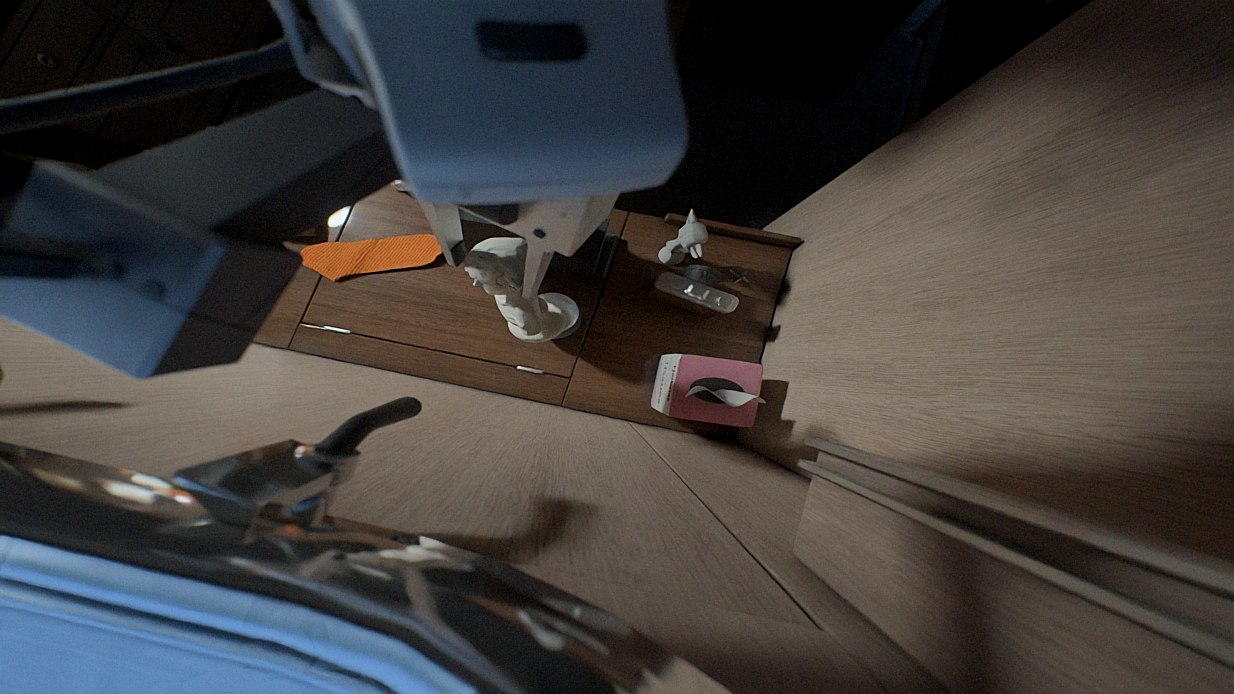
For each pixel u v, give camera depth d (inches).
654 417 25.16
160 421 8.51
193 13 50.43
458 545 5.92
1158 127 9.68
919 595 5.41
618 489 10.35
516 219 6.97
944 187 15.67
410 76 2.88
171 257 2.89
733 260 26.51
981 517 5.01
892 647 5.57
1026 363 10.69
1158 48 10.25
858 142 59.59
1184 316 8.16
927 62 55.91
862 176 21.66
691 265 24.54
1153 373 8.31
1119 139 10.40
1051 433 9.63
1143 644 3.47
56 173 2.88
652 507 9.47
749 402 20.44
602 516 8.25
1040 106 12.89
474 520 6.86
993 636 4.49
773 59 55.04
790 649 5.05
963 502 5.27
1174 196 8.96
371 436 10.57
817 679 4.58
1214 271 7.98
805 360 20.85
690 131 60.12
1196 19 9.69
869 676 4.88
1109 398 8.84
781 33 50.92
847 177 23.16
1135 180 9.76
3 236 2.72
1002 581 4.58
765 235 25.62
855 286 18.94
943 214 15.25
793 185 58.76
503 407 20.40
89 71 43.26
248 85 61.93
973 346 12.28
